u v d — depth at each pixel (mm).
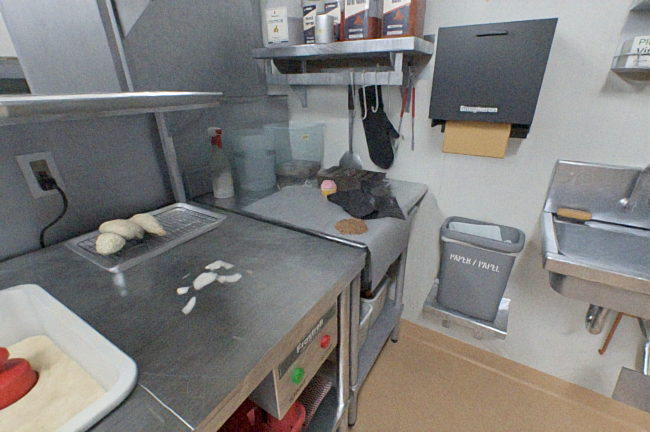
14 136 731
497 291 1158
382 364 1505
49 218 819
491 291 1169
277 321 559
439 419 1260
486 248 1113
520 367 1397
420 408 1302
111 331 538
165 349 501
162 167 1057
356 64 1292
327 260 748
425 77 1168
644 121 907
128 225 761
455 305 1277
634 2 833
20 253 783
